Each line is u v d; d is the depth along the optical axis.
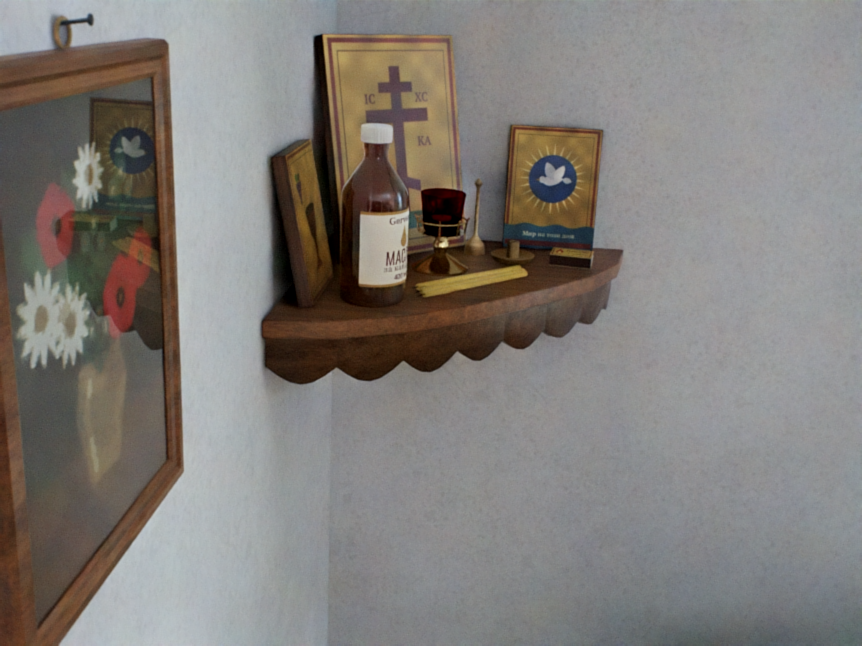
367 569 1.547
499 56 1.286
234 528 0.964
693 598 1.508
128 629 0.699
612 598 1.521
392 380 1.443
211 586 0.899
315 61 1.177
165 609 0.775
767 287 1.348
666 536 1.480
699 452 1.433
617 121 1.298
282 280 1.088
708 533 1.472
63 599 0.558
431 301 1.087
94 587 0.591
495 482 1.479
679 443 1.431
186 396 0.786
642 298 1.369
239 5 0.853
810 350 1.370
